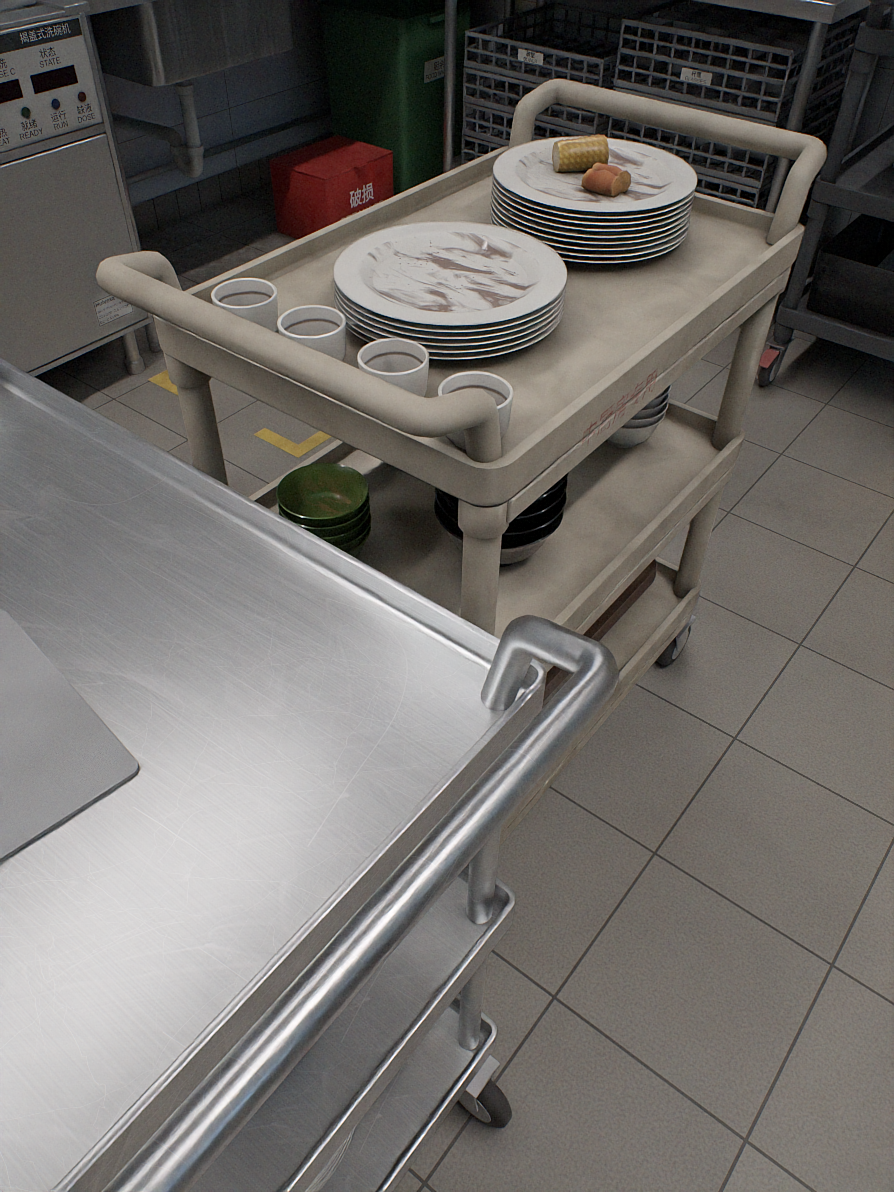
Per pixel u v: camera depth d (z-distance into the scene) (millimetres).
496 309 958
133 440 841
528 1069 1269
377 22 2998
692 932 1414
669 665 1807
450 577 1217
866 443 2362
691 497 1331
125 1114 438
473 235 1095
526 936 1406
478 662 680
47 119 2014
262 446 2319
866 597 1953
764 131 1221
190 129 2704
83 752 614
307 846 570
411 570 1226
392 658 683
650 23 2501
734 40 2392
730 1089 1254
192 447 1128
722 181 2610
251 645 691
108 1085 471
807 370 2619
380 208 1229
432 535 1278
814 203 2222
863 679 1787
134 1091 469
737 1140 1210
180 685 662
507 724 614
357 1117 754
